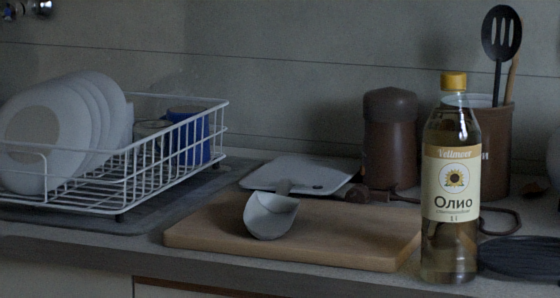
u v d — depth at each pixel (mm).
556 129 1995
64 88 2111
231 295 1854
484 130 2062
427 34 2227
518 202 2092
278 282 1771
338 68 2307
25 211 2075
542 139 2188
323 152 2357
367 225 1899
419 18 2226
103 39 2489
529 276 1692
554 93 2162
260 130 2398
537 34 2150
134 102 2493
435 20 2215
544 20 2140
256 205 1930
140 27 2450
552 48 2146
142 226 1966
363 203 2051
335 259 1776
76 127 2068
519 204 2080
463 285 1704
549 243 1826
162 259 1838
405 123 2139
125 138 2330
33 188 2065
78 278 1957
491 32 2035
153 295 1910
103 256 1878
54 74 2552
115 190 2104
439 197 1671
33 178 2064
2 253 1951
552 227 1956
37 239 1919
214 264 1806
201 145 2227
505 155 2091
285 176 2195
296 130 2368
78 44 2514
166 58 2443
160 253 1846
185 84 2439
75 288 1964
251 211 1894
